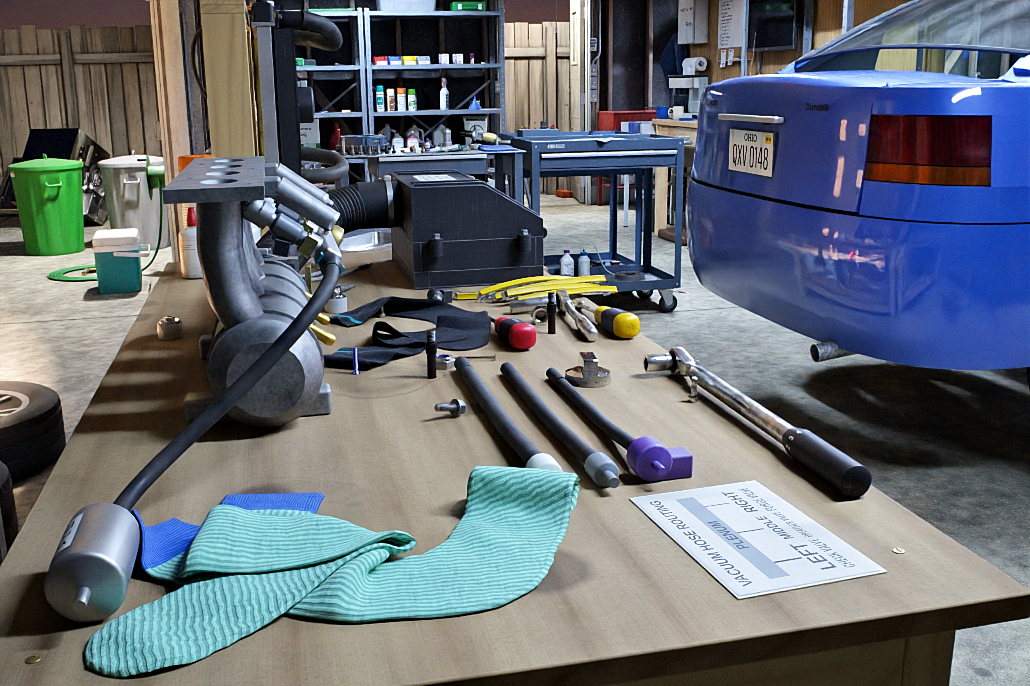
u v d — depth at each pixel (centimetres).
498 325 130.0
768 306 317.8
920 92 256.6
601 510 77.3
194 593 64.0
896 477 309.8
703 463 86.5
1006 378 409.8
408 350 123.0
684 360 109.3
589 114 988.8
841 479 77.9
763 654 59.8
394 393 107.5
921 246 259.4
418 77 953.4
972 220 254.0
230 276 92.9
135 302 583.6
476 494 76.3
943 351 265.1
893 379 411.2
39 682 55.4
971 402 380.2
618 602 63.5
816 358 293.0
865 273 271.0
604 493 80.5
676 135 741.4
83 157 902.0
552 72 1078.7
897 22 392.5
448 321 134.2
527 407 102.2
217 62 211.3
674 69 846.7
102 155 933.4
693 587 65.2
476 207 160.6
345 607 61.8
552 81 1080.9
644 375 112.7
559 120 1105.5
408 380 112.1
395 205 168.8
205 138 755.6
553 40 1071.0
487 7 952.4
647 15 984.3
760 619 61.2
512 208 162.0
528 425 96.8
